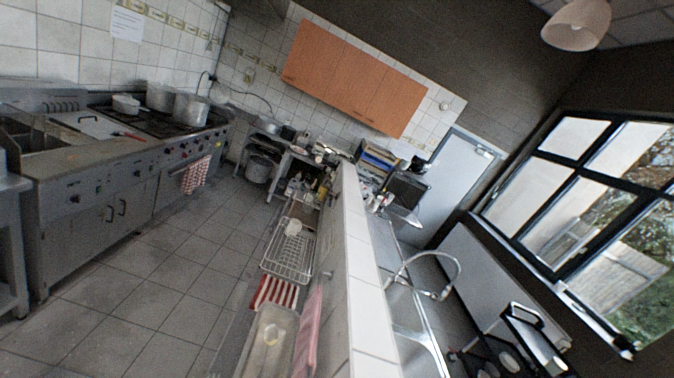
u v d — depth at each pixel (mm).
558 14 1817
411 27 3004
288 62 2913
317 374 661
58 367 1139
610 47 2871
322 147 3161
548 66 3120
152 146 1575
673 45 2294
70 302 1378
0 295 1115
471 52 3092
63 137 1250
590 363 1925
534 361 1671
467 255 3404
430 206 3986
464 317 3110
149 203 1843
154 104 2081
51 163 1066
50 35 1364
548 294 2421
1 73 1233
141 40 1960
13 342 1137
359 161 3175
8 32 1190
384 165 3376
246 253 2348
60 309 1330
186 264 1944
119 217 1570
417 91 2993
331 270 969
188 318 1603
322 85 3004
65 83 1468
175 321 1551
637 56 2565
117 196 1465
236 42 3130
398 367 573
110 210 1459
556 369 1578
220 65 3246
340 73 2942
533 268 2674
